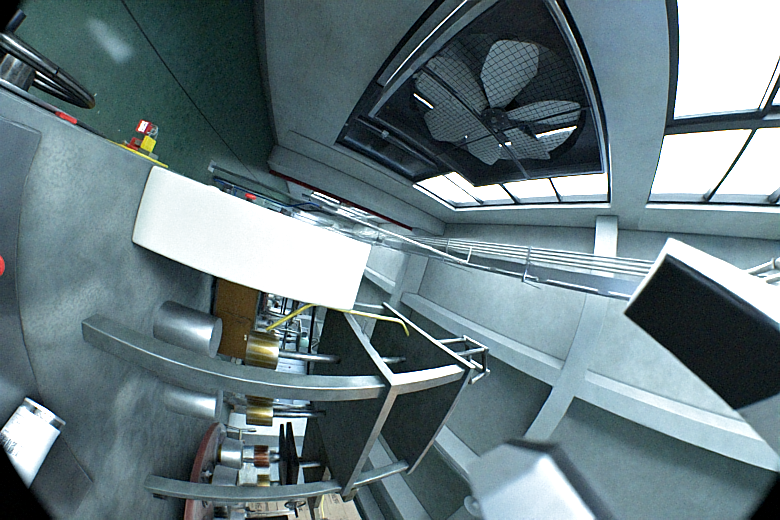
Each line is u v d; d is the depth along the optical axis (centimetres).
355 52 91.2
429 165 252.1
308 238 28.8
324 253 30.3
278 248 26.3
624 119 55.5
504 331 276.6
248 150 182.7
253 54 82.6
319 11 58.0
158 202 14.3
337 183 348.8
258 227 24.3
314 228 29.2
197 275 37.5
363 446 24.4
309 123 198.4
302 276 28.5
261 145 219.7
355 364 38.0
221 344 177.1
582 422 108.9
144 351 7.9
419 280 505.7
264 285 25.2
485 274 354.1
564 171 108.6
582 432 100.7
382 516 200.3
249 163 205.4
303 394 19.8
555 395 135.9
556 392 137.0
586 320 146.3
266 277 25.3
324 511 50.7
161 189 14.4
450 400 37.9
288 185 625.6
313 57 96.6
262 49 83.0
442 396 40.4
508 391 219.6
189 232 17.9
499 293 313.6
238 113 117.2
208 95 67.0
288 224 26.9
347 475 23.4
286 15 57.6
